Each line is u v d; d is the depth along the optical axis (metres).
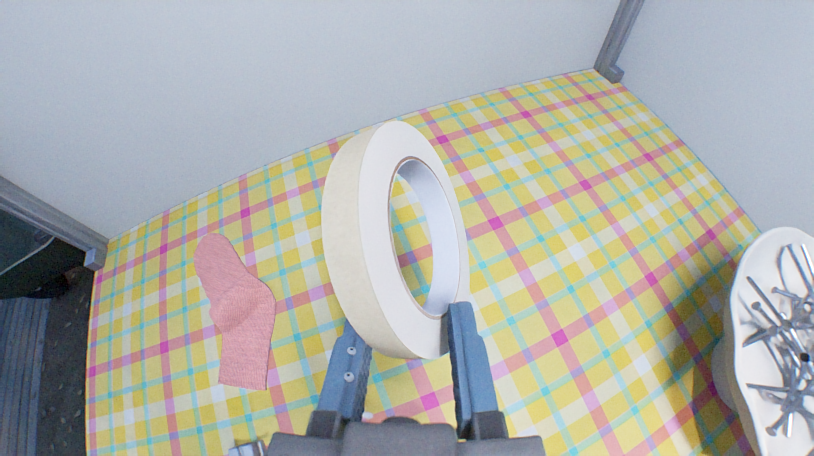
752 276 0.215
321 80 0.369
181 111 0.315
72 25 0.180
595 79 0.503
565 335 0.296
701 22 0.298
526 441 0.065
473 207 0.383
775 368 0.174
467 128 0.452
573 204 0.373
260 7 0.259
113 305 0.355
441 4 0.330
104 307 0.354
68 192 0.311
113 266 0.389
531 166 0.408
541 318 0.308
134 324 0.339
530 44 0.428
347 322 0.122
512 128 0.446
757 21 0.229
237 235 0.395
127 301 0.357
